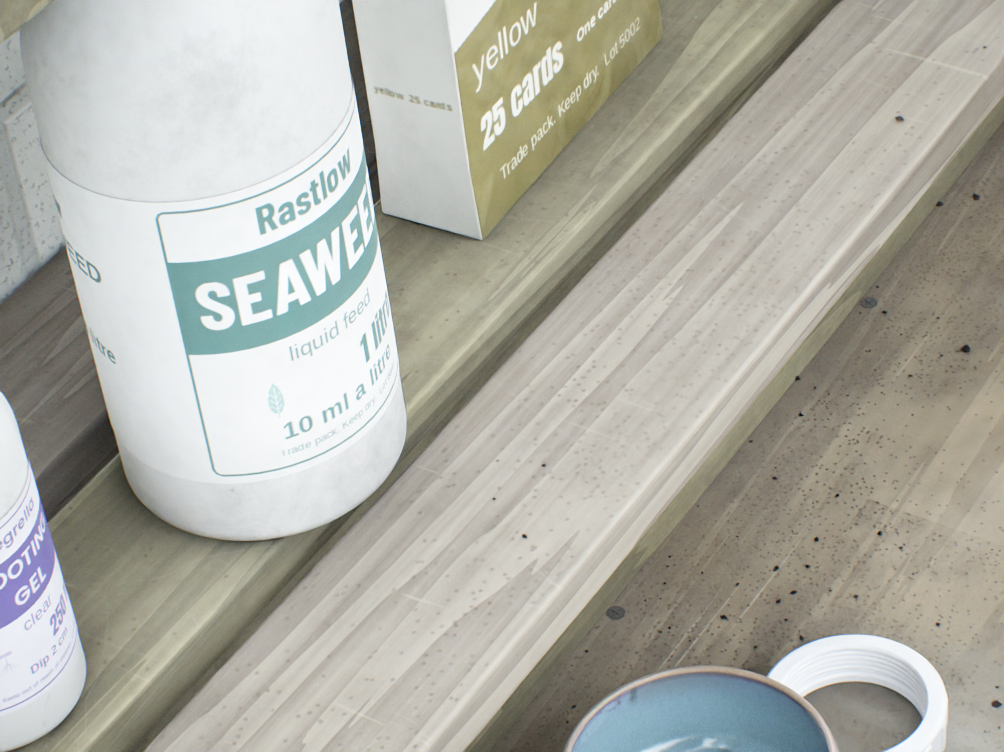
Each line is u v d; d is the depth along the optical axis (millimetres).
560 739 1317
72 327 929
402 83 914
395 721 783
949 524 1398
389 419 844
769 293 908
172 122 738
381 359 829
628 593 1385
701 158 966
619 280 920
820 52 1007
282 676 800
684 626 1364
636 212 1288
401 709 786
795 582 1379
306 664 803
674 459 856
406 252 942
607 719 1245
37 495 760
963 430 1449
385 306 830
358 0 901
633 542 848
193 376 795
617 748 1258
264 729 785
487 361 917
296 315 789
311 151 764
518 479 853
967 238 1567
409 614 814
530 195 959
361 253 802
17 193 941
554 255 935
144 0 729
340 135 775
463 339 905
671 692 1254
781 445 1455
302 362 800
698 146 1322
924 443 1445
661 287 915
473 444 867
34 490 756
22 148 936
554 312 911
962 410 1461
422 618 812
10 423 740
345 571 830
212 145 744
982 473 1424
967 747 1286
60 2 741
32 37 750
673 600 1378
